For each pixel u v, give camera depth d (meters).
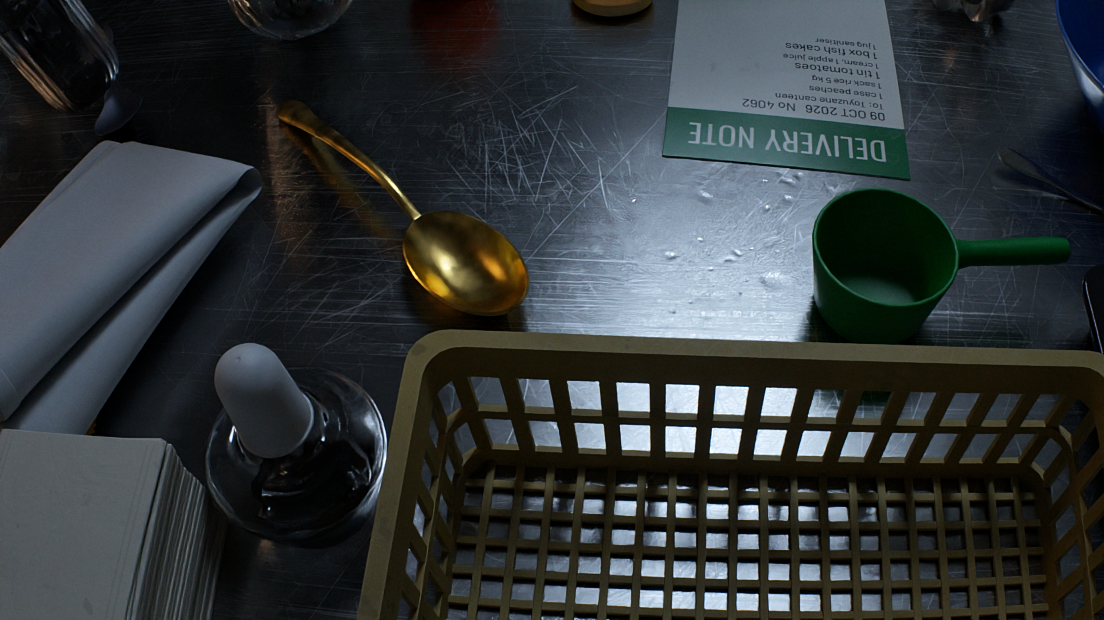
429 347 0.386
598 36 0.631
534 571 0.418
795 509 0.424
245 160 0.589
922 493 0.422
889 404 0.388
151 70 0.656
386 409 0.476
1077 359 0.357
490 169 0.566
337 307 0.515
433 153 0.577
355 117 0.602
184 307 0.524
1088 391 0.362
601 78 0.605
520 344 0.383
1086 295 0.444
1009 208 0.521
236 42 0.663
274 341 0.505
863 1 0.638
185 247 0.509
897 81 0.587
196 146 0.601
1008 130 0.558
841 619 0.393
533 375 0.395
